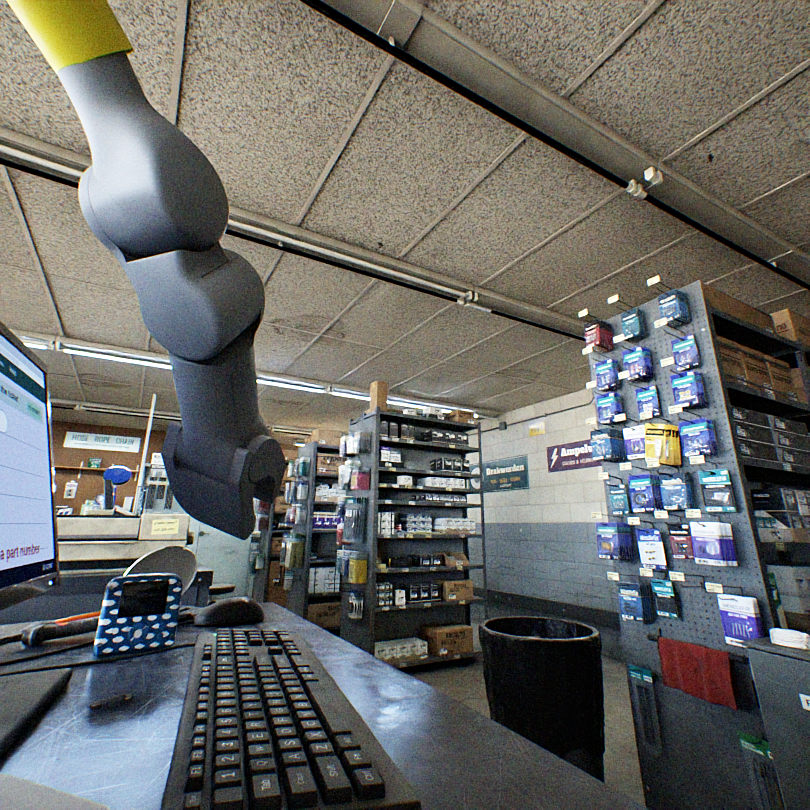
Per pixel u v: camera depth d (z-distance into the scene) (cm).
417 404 560.0
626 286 293.5
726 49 150.6
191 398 36.2
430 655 397.8
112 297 316.9
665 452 193.7
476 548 626.0
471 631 415.6
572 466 508.0
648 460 192.8
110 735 36.3
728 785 169.9
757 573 169.9
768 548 176.2
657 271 276.1
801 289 297.1
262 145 188.5
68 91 27.1
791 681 138.9
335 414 638.7
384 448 419.6
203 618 73.2
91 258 270.4
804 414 238.5
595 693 200.9
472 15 140.4
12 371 54.9
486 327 357.5
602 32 145.1
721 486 180.7
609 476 227.8
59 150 190.6
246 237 233.4
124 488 718.3
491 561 596.7
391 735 35.9
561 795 28.5
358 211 227.6
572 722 192.2
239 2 138.2
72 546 152.1
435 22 138.3
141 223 28.8
